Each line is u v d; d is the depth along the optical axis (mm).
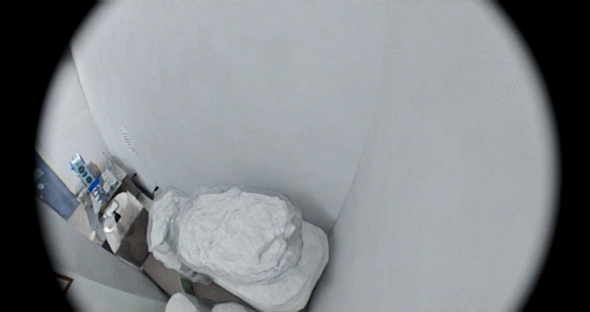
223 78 241
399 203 111
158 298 279
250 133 319
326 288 300
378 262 116
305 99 246
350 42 161
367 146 249
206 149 385
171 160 480
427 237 62
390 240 109
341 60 186
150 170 639
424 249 60
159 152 473
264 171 387
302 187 393
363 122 248
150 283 350
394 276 80
